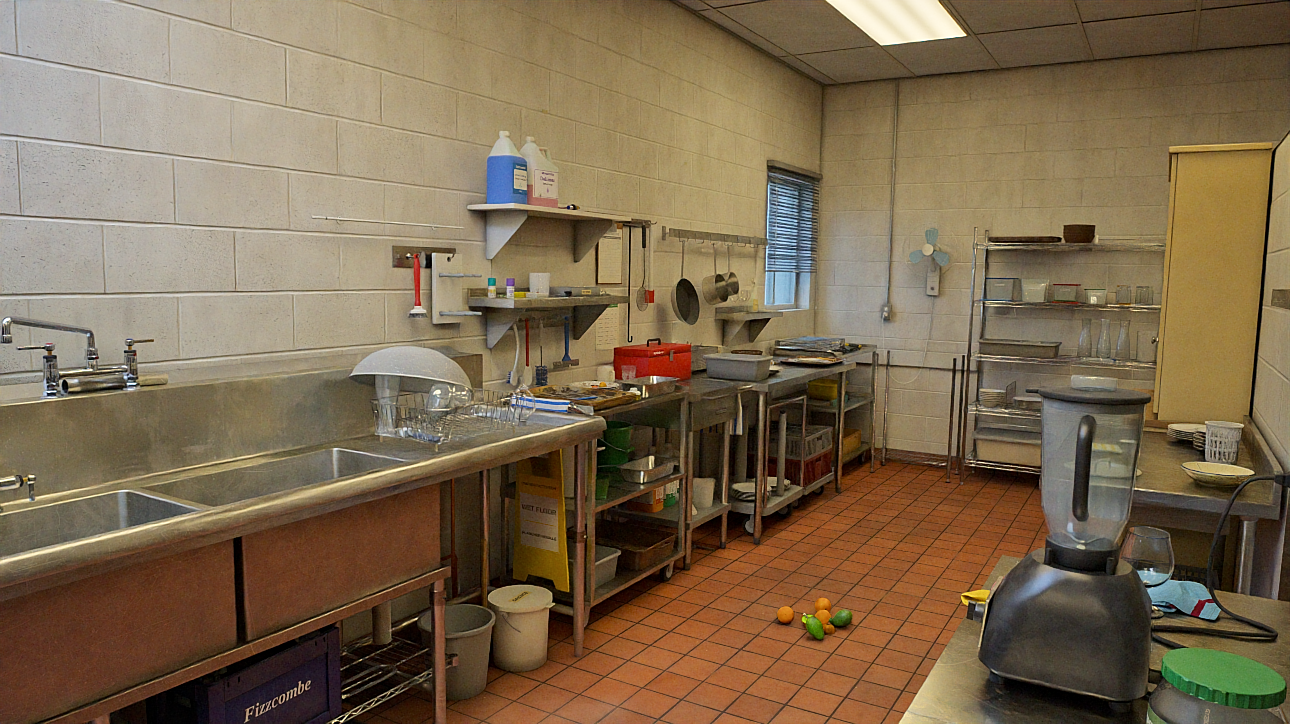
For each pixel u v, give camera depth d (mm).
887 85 6756
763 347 6341
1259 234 3394
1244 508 2455
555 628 3616
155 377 2450
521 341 3959
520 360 3963
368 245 3167
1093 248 6117
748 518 4928
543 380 4022
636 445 4896
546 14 3946
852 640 3544
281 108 2818
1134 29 5243
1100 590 1172
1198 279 3513
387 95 3192
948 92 6529
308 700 2357
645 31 4674
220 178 2654
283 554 2155
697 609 3849
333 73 2981
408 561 2524
